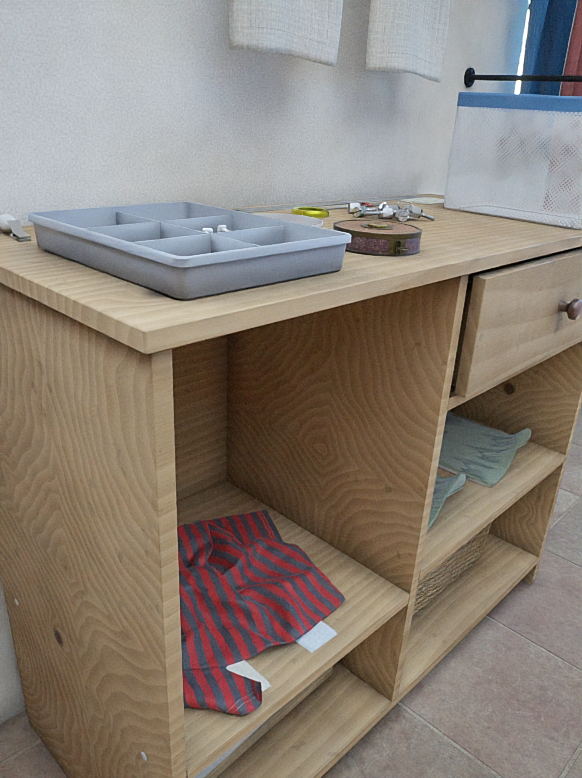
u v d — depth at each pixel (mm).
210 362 1025
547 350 923
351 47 1073
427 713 1047
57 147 771
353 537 940
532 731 1021
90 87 776
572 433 1216
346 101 1106
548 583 1368
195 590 819
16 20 690
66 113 765
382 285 580
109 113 804
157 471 468
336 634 808
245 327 470
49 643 784
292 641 780
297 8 841
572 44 1212
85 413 530
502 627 1240
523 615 1273
